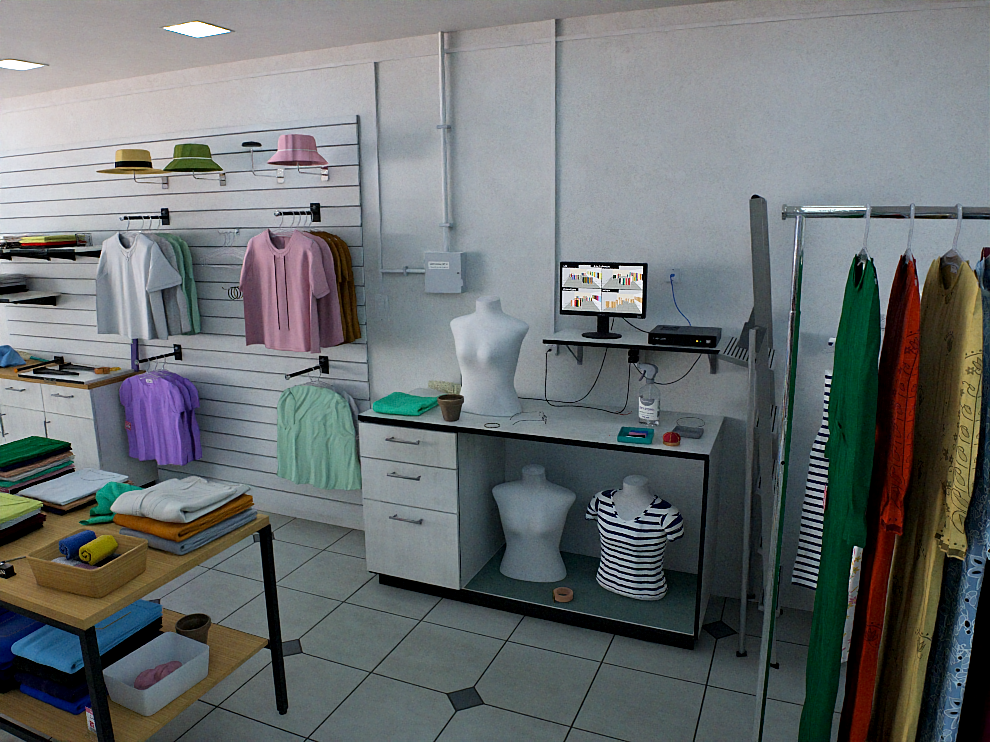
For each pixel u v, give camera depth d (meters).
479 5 2.824
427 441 3.056
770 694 2.552
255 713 2.489
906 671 1.448
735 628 2.981
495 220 3.327
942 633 1.492
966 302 1.253
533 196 3.232
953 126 2.543
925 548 1.402
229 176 3.864
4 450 2.577
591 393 3.304
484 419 3.080
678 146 2.944
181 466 4.446
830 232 2.780
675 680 2.651
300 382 3.938
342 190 3.598
